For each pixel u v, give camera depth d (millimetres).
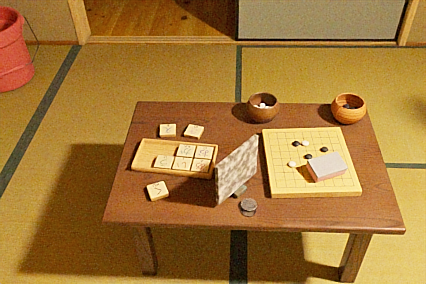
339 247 1384
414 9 2117
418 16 2146
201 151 1225
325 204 1096
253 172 1148
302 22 2247
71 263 1373
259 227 1059
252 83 2056
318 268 1332
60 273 1348
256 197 1120
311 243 1398
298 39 2315
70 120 1897
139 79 2111
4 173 1673
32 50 2347
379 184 1139
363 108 1279
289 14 2221
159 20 2561
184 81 2086
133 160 1206
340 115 1287
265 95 1357
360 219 1059
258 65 2167
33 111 1953
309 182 1122
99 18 2605
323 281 1299
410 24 2172
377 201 1098
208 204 1108
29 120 1907
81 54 2300
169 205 1110
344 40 2302
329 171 1108
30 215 1519
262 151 1244
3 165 1706
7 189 1612
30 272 1354
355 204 1093
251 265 1347
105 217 1089
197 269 1343
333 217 1066
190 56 2250
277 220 1065
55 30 2327
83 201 1558
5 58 1965
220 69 2152
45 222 1495
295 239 1411
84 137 1812
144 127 1338
